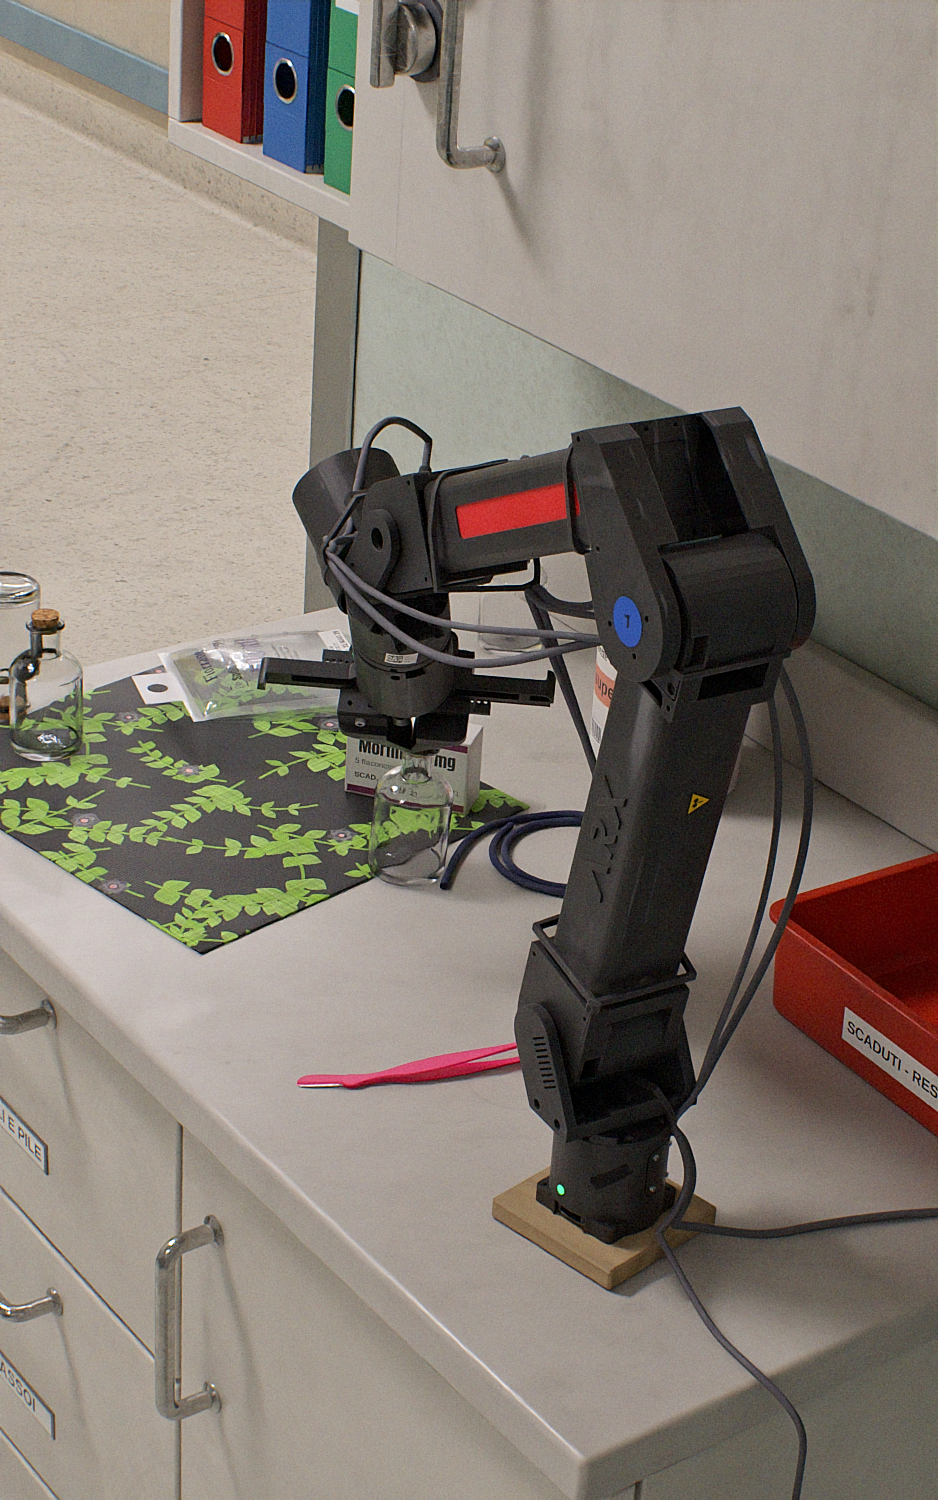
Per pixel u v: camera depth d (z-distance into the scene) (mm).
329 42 1707
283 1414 1609
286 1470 1624
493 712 1994
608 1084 1443
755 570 1254
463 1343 1373
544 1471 1332
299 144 1761
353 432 2352
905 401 1327
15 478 4635
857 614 1893
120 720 1936
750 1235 1456
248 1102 1543
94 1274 1787
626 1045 1406
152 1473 1789
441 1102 1557
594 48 1451
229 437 4870
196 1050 1584
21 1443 1972
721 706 1276
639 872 1330
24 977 1763
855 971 1581
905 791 1862
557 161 1499
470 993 1660
